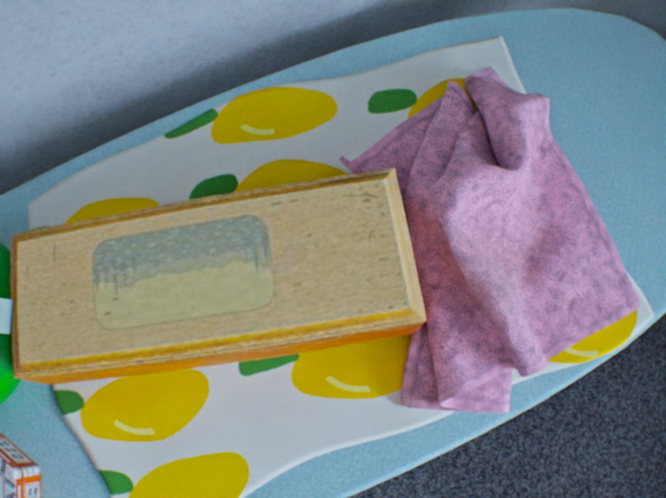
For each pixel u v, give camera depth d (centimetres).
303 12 50.3
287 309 36.1
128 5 39.6
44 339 35.2
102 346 35.2
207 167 46.1
